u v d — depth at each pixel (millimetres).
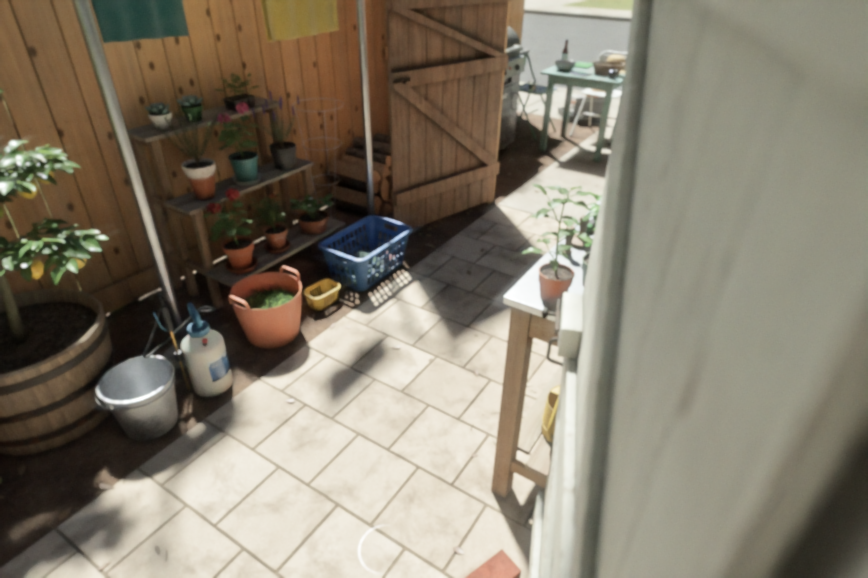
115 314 2949
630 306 628
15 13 2226
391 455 2179
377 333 2843
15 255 1838
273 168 3166
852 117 211
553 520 1165
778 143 276
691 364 372
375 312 3003
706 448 318
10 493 2012
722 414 301
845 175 210
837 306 203
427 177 3647
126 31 2235
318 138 3864
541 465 1881
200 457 2157
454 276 3335
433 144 3559
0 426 2041
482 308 3053
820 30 203
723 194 351
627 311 643
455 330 2877
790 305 239
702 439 327
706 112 420
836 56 188
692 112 464
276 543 1859
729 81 373
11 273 2496
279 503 1988
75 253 1866
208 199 2775
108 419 2317
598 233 1107
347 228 3313
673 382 406
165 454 2168
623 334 649
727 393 297
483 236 3788
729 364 300
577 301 1234
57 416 2117
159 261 2381
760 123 305
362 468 2124
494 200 4316
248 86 3246
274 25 2529
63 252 1882
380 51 4137
